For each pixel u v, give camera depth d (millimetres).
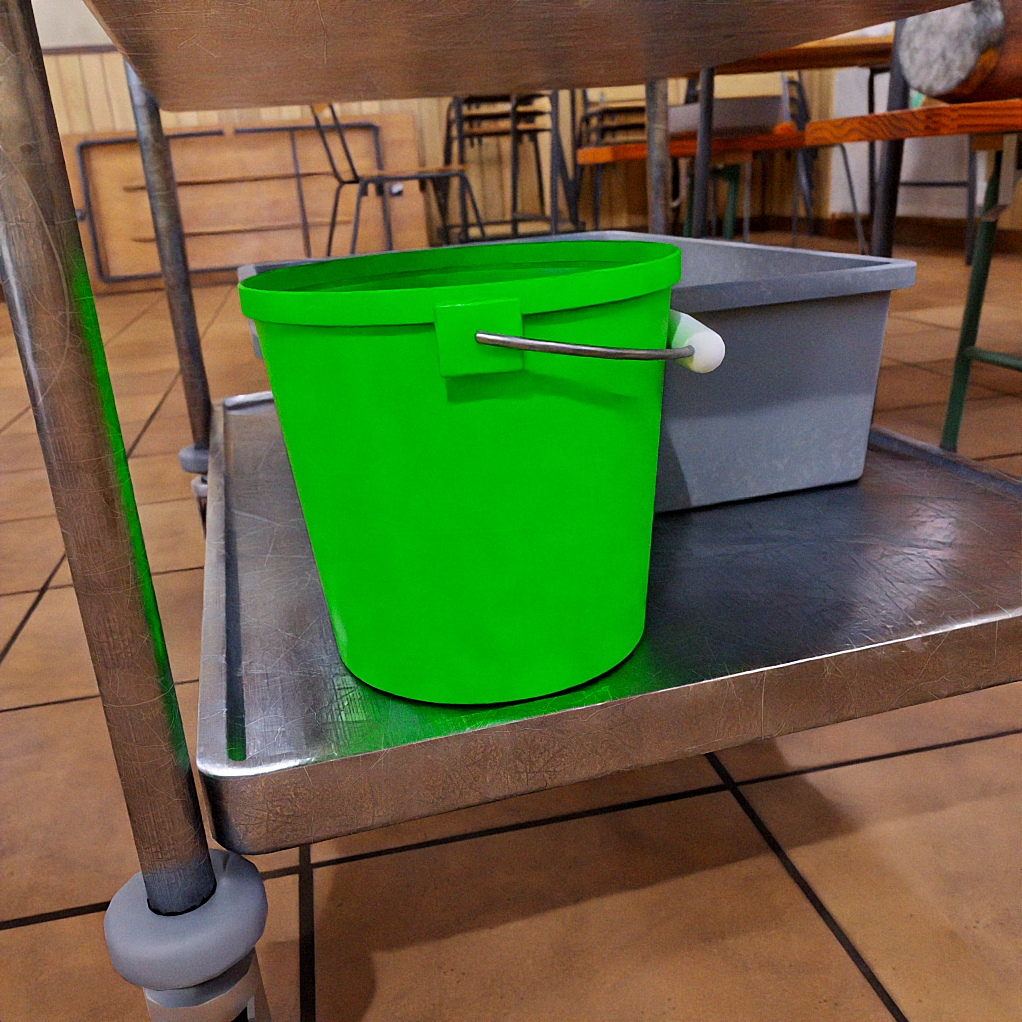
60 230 292
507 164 5137
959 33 1044
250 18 451
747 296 565
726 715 414
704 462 612
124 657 333
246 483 754
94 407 309
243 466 801
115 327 3562
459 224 5105
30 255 289
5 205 284
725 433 609
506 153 5118
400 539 386
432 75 773
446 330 337
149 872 363
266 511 685
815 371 610
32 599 1157
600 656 425
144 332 3370
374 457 374
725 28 622
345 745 378
